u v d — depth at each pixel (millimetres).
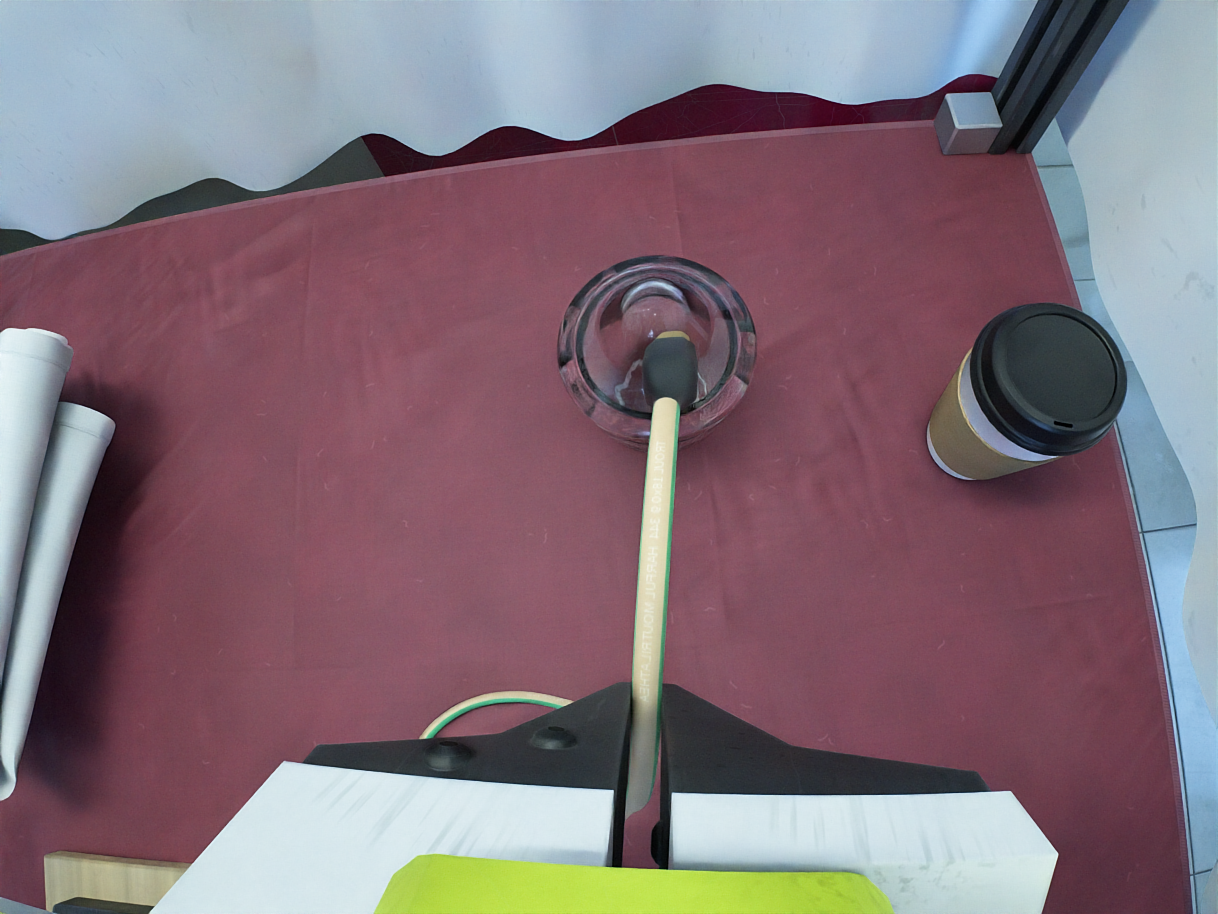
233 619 371
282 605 371
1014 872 60
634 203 420
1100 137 374
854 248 402
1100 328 268
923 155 416
